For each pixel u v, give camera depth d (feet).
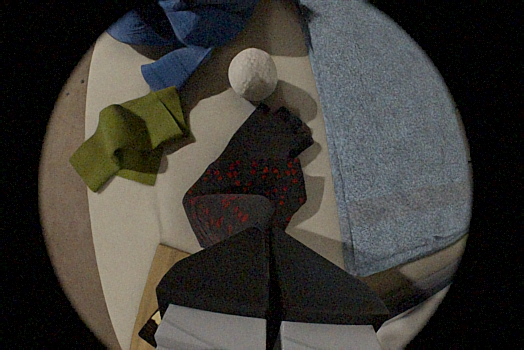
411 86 1.025
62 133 3.503
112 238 0.888
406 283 1.012
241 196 0.498
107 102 0.925
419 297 0.870
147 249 0.902
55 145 3.472
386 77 1.009
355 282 0.170
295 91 1.019
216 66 0.989
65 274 3.328
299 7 1.044
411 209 0.963
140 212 0.910
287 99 1.012
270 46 1.024
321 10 0.993
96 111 0.917
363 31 1.019
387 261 0.950
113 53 0.942
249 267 0.178
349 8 1.025
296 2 1.046
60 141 3.490
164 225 0.916
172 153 0.941
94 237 0.879
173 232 0.918
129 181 0.913
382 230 0.937
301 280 0.166
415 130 1.005
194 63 0.857
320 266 0.198
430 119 1.023
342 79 0.969
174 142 0.945
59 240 3.367
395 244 0.940
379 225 0.937
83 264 3.397
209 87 0.978
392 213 0.949
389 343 0.745
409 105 1.013
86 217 3.467
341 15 1.007
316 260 0.212
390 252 0.934
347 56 0.983
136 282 0.886
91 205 0.887
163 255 0.878
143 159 0.920
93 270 3.412
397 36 1.050
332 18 0.995
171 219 0.921
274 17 1.041
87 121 0.909
